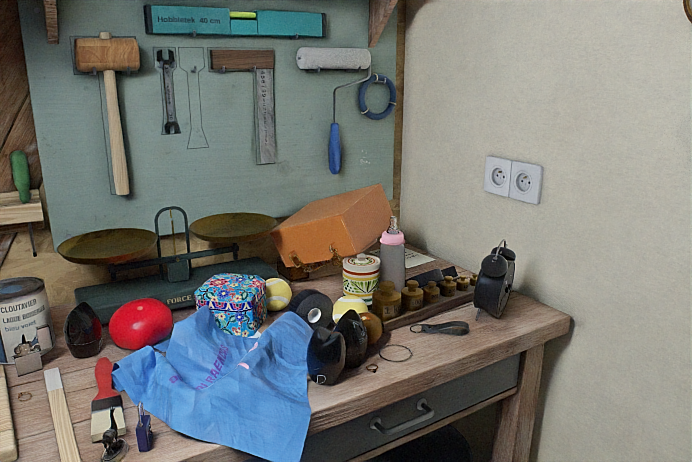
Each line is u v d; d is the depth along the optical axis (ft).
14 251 3.360
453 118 4.177
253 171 4.001
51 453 2.156
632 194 3.000
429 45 4.280
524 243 3.752
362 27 4.175
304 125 4.127
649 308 3.010
